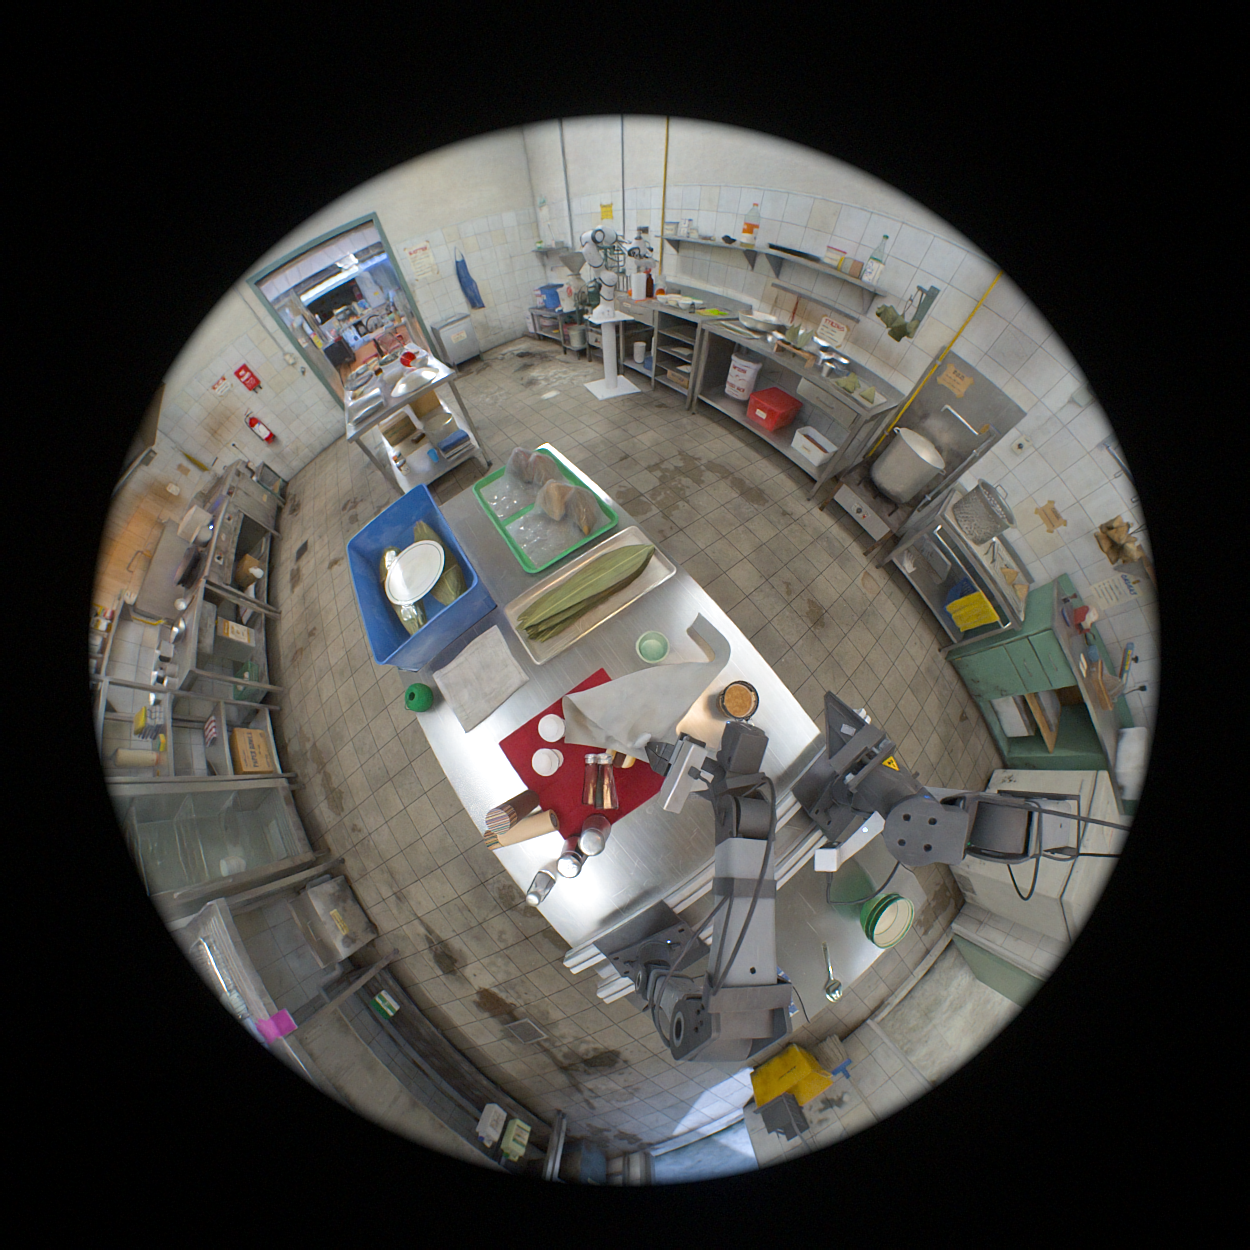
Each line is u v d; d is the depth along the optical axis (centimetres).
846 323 97.2
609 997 39.7
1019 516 81.8
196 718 84.4
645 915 45.7
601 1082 73.4
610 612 68.6
